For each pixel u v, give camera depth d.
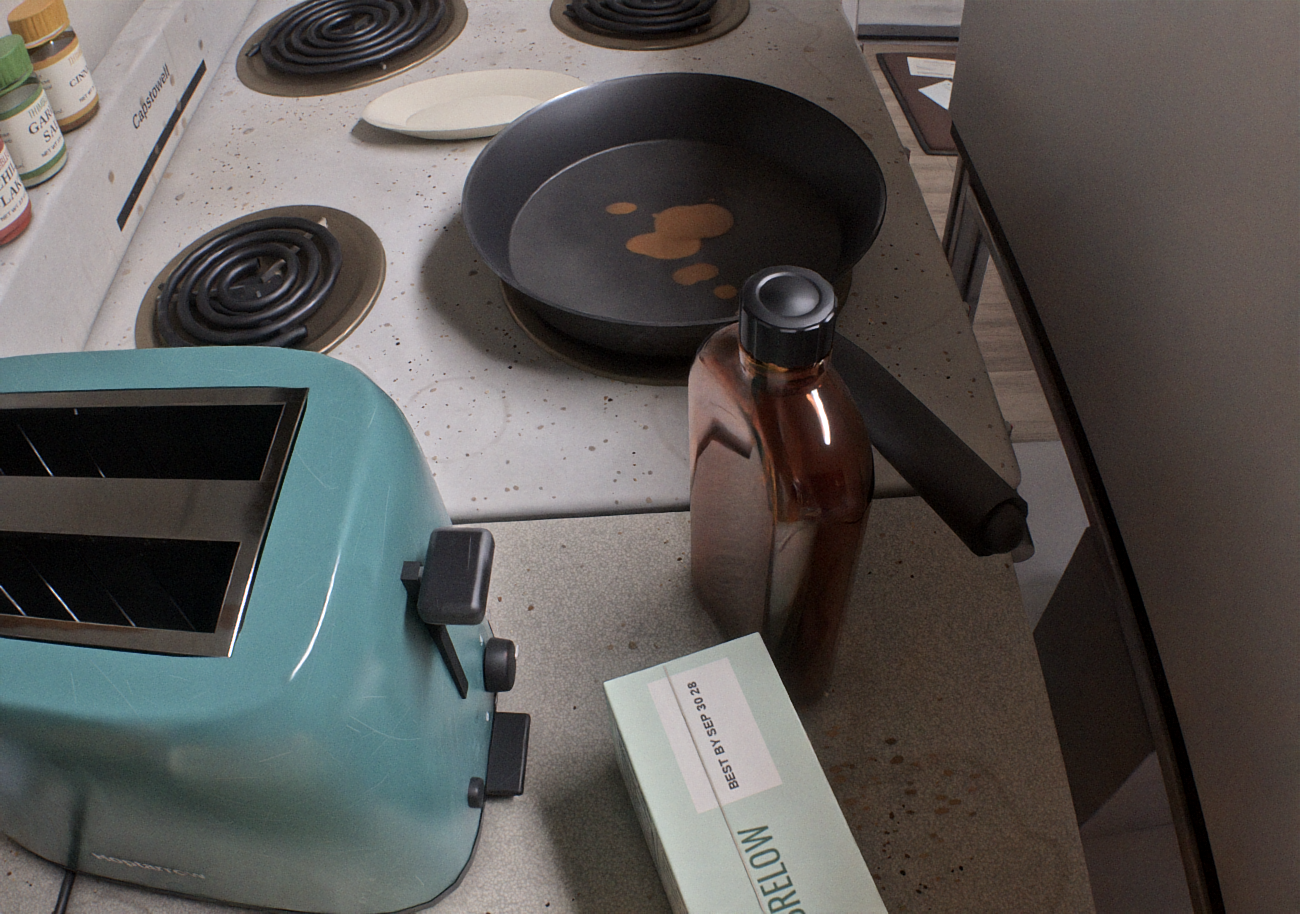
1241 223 0.489
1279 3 0.412
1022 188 0.827
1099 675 0.989
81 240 0.626
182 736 0.268
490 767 0.440
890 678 0.475
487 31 0.876
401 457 0.342
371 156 0.756
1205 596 0.558
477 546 0.332
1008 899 0.404
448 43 0.861
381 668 0.309
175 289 0.660
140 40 0.715
